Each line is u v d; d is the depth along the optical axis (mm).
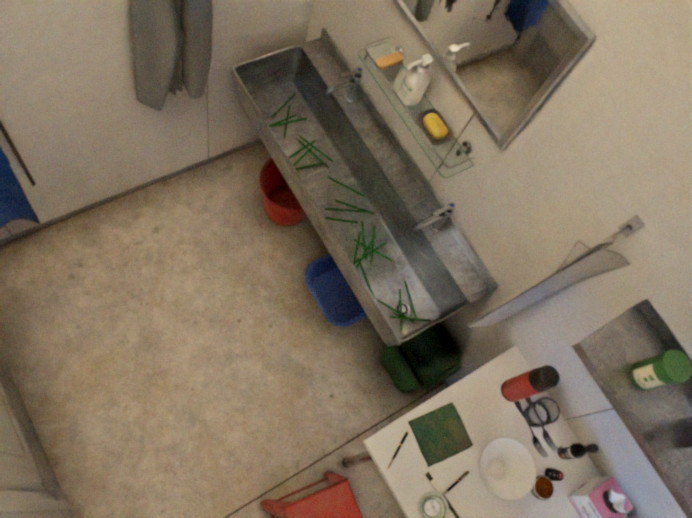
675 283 1383
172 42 1792
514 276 1926
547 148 1557
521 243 1822
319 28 2339
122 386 2469
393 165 2177
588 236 1564
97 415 2408
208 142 2781
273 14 2227
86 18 1782
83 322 2534
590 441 1946
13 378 2396
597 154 1422
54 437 2345
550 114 1497
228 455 2451
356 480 2515
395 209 2189
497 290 2046
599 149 1411
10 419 2052
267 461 2473
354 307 2803
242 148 2993
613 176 1409
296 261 2836
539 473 1925
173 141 2613
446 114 1871
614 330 1463
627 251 1469
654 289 1445
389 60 1876
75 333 2511
